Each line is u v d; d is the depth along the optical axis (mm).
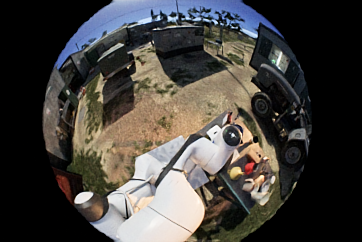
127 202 153
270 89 1193
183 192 130
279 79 786
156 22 5179
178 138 782
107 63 1766
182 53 3096
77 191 537
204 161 270
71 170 1005
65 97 1452
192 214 88
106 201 93
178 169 185
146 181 250
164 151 737
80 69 2891
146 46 4317
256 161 504
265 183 398
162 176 168
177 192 129
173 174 172
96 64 4951
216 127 415
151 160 362
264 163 495
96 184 1068
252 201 359
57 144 750
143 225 55
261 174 476
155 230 50
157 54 3274
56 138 766
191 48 3047
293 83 542
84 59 3322
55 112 871
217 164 249
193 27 2153
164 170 183
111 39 4271
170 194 124
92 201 54
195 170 649
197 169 651
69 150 1349
